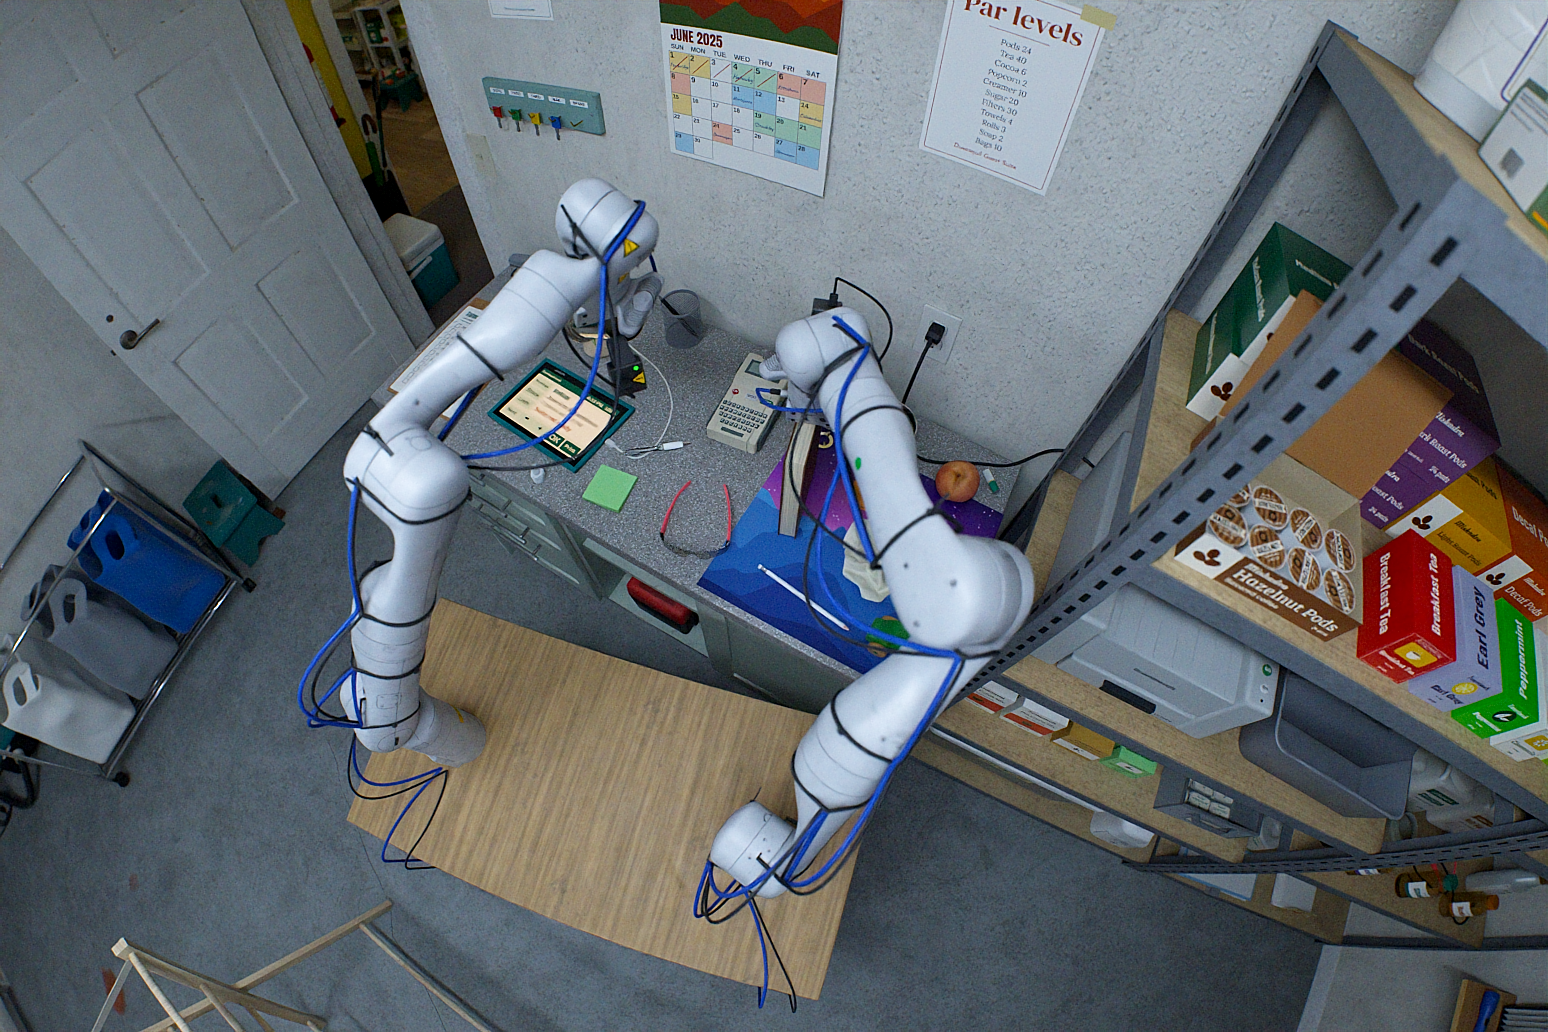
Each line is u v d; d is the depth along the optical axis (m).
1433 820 0.945
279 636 1.811
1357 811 0.720
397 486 0.471
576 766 0.971
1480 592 0.433
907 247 0.927
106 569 1.299
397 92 3.557
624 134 1.001
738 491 1.108
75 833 1.331
